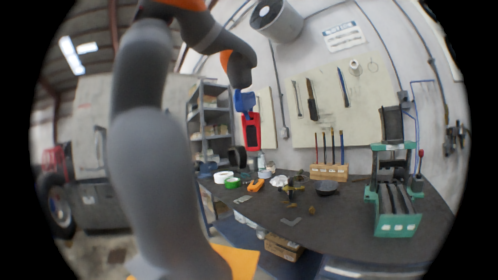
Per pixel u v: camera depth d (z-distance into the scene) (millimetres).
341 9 484
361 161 640
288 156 1133
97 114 1034
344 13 484
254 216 455
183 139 171
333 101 743
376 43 399
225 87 1709
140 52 125
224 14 1885
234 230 1114
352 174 663
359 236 199
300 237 291
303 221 369
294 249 621
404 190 196
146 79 165
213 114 1838
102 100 1088
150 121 133
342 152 632
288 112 1096
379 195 288
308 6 693
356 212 309
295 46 929
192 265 140
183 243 140
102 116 1114
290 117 1041
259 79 1331
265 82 1268
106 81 1095
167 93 1967
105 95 1123
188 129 2237
